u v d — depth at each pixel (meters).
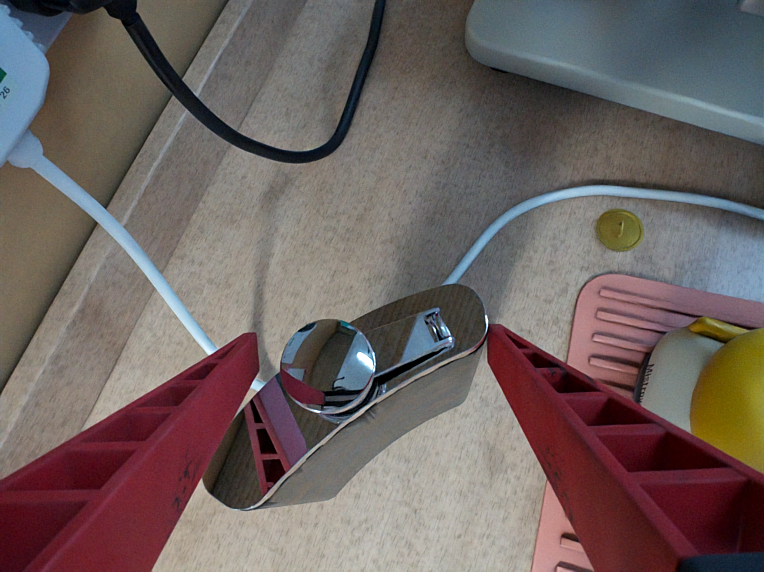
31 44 0.145
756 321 0.265
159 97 0.287
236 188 0.327
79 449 0.091
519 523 0.251
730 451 0.178
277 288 0.302
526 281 0.289
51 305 0.257
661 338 0.255
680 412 0.224
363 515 0.259
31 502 0.075
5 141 0.146
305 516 0.261
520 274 0.291
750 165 0.299
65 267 0.262
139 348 0.299
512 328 0.282
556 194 0.299
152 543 0.088
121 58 0.254
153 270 0.233
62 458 0.090
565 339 0.277
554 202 0.303
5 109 0.142
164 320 0.303
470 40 0.315
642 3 0.306
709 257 0.284
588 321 0.276
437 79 0.339
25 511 0.076
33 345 0.251
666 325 0.269
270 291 0.302
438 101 0.333
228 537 0.262
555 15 0.309
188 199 0.313
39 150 0.165
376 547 0.254
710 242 0.286
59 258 0.257
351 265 0.303
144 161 0.279
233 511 0.265
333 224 0.312
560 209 0.301
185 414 0.106
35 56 0.146
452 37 0.348
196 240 0.318
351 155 0.326
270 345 0.292
